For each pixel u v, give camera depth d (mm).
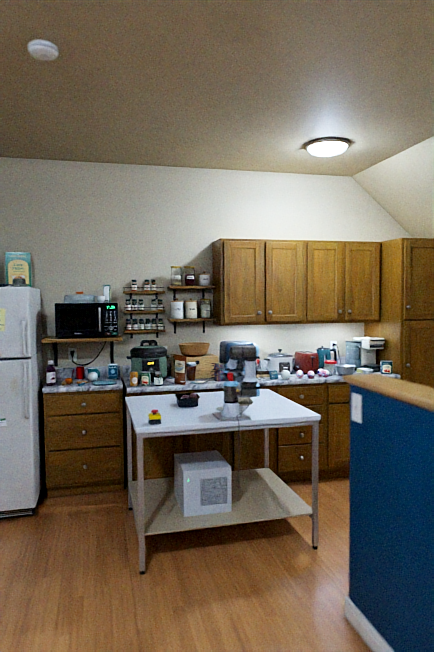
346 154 4096
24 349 3430
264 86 2777
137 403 3475
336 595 2639
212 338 4595
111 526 3469
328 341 4877
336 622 2418
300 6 2021
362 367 4651
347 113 3191
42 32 2200
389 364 4369
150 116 3214
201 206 4505
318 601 2588
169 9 2034
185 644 2273
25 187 4143
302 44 2323
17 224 4143
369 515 2246
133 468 3848
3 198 4107
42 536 3331
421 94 2904
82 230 4270
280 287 4387
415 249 4344
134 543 3223
